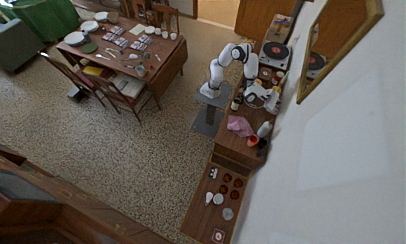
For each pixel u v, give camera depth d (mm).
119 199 1993
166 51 2180
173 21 3785
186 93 2785
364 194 420
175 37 2251
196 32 3598
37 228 1049
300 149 858
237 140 1486
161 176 2129
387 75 491
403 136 380
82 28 2299
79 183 2075
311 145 765
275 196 939
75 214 1251
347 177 492
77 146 2309
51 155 2242
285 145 1089
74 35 2246
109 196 2008
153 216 1912
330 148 622
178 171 2162
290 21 2724
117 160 2221
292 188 786
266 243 832
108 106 2638
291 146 986
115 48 2196
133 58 2097
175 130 2449
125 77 2288
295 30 2491
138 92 2186
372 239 362
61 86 2822
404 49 467
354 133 532
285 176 911
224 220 1380
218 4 4166
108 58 2098
